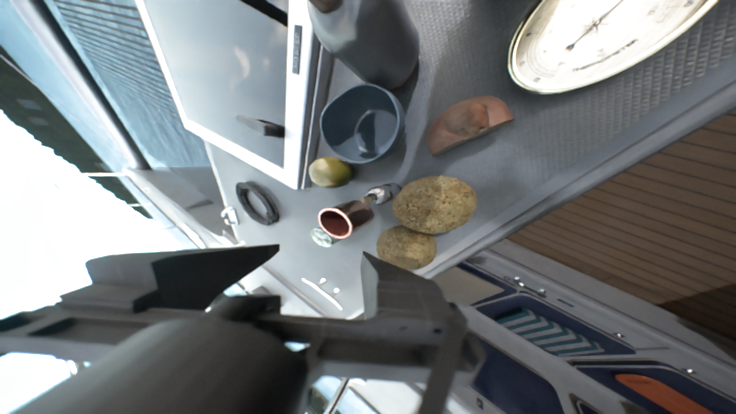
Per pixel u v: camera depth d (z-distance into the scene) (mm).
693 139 585
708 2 101
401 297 62
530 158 187
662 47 114
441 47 179
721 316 756
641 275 824
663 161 637
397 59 162
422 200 193
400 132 196
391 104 212
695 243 693
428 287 65
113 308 61
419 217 200
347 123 254
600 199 769
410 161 256
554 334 697
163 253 74
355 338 59
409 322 53
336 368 51
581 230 856
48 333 54
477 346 54
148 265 64
